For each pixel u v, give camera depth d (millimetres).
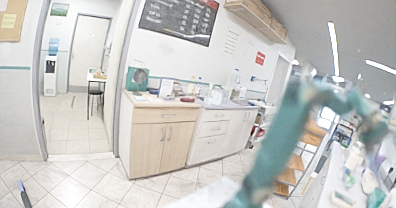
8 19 497
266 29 2295
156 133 1367
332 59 3421
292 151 256
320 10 1556
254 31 2443
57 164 1162
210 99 1666
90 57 3260
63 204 799
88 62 3269
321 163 2446
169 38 1623
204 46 1946
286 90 268
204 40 1902
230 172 1985
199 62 1989
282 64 3930
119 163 1609
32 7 639
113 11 3117
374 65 2040
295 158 1705
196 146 1745
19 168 790
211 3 1750
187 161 1842
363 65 2464
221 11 1898
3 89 656
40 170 958
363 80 3556
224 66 2291
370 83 3357
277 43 2911
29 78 842
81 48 3028
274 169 262
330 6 1325
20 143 867
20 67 748
